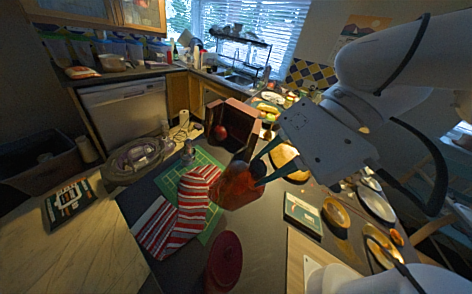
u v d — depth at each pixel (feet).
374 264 0.949
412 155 3.472
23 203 2.559
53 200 2.545
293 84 4.698
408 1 2.740
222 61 6.407
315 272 0.783
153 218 0.936
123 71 3.344
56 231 2.326
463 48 0.242
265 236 0.978
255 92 3.907
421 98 0.419
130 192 1.059
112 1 2.893
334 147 0.460
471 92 0.292
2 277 1.820
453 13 0.290
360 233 1.115
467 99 0.311
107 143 3.436
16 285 1.796
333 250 0.979
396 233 1.103
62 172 2.909
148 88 3.792
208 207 1.068
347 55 0.446
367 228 1.144
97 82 2.756
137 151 3.641
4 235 2.142
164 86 4.256
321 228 1.047
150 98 4.016
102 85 2.898
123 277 2.042
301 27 4.368
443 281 0.373
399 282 0.444
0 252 1.995
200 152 1.546
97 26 2.885
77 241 2.271
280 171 0.580
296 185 1.411
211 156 1.525
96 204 2.775
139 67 3.897
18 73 2.804
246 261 0.846
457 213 1.981
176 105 5.110
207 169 1.354
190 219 0.951
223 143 1.760
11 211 2.428
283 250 0.927
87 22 2.738
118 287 1.960
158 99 4.282
